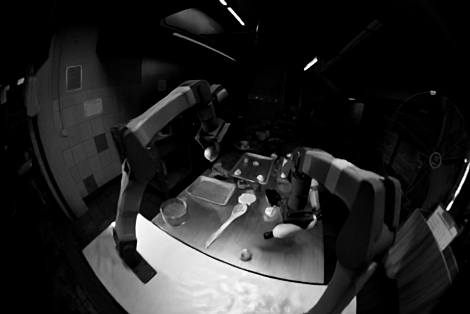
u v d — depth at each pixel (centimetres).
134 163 24.8
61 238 52.6
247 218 63.7
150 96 207.5
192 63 278.6
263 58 314.6
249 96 299.5
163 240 42.7
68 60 50.9
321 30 132.4
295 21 130.0
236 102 327.4
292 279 36.4
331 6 70.7
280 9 108.0
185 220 56.6
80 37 49.3
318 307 13.9
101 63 100.3
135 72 161.0
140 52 144.1
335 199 197.4
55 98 53.8
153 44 149.7
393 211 10.9
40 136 39.5
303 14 106.4
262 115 305.9
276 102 285.3
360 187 13.2
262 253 47.2
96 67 95.9
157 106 28.3
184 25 100.1
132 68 152.6
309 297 26.6
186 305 23.4
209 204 69.4
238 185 83.4
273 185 89.2
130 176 25.5
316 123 411.2
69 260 41.0
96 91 110.9
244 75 148.4
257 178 94.7
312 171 28.2
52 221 57.8
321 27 124.0
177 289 27.5
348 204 16.1
